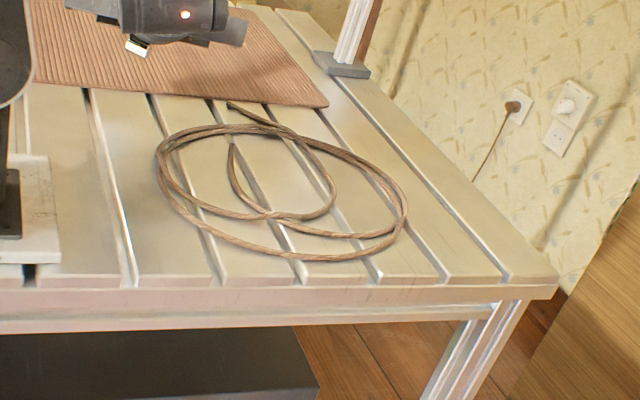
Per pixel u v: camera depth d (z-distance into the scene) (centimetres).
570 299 129.3
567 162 191.1
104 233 54.0
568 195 190.7
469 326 70.7
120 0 49.8
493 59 216.7
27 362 81.0
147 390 81.8
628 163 174.6
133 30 51.5
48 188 55.5
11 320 51.2
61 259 50.3
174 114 74.1
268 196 64.6
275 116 80.1
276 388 86.9
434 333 180.4
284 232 60.3
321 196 68.7
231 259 55.1
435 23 241.7
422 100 247.4
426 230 66.2
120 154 64.5
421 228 66.3
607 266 122.4
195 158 67.3
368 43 222.5
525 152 204.6
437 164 79.4
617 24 177.9
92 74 76.8
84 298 50.5
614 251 121.2
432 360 171.3
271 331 95.4
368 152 77.7
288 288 55.9
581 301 127.1
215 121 75.0
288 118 80.2
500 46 214.2
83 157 62.6
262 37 100.9
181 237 56.0
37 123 65.7
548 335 133.7
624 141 175.7
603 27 181.6
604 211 180.5
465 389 73.9
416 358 170.5
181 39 66.7
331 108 85.7
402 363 167.8
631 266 118.2
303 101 84.6
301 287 56.4
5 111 47.8
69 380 80.3
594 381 124.4
